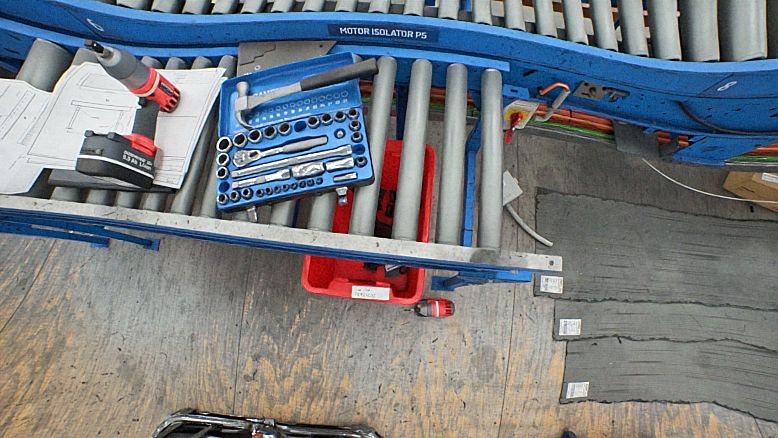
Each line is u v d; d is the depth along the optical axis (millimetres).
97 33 728
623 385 1251
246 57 692
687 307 1325
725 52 678
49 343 1281
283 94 636
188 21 666
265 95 638
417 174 633
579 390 1251
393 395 1259
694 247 1393
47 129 627
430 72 696
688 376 1257
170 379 1250
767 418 1228
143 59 705
